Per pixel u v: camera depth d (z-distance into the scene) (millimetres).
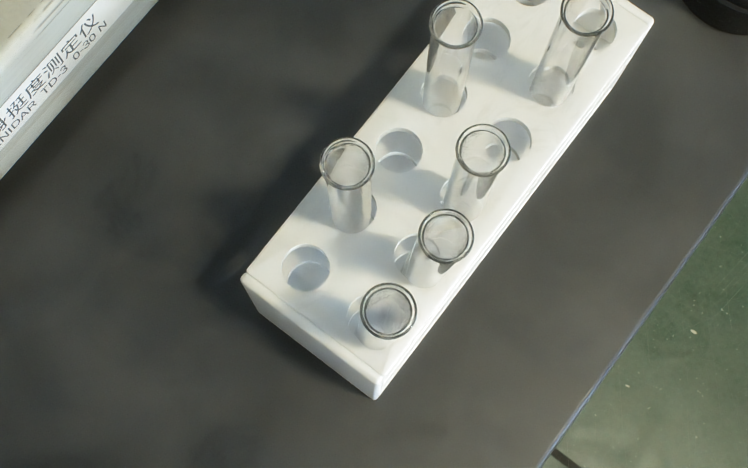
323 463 471
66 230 495
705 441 1322
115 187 500
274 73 513
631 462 1316
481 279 491
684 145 506
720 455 1319
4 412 475
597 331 486
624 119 509
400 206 421
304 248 450
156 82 512
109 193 499
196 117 508
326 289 413
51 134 505
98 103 509
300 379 480
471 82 433
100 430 474
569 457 1317
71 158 503
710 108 511
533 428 476
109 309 486
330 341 409
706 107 511
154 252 493
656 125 509
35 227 495
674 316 1358
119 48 515
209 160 503
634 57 517
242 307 487
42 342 483
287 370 481
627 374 1341
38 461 471
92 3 452
